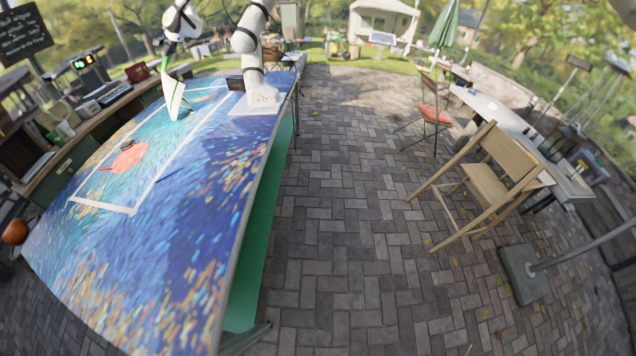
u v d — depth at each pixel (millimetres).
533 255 847
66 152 532
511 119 1028
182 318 262
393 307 833
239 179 525
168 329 241
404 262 1013
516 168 525
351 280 954
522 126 967
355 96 2774
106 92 860
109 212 410
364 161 1657
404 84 3536
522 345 506
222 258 361
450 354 608
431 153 1793
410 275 953
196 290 306
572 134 478
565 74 8293
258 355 666
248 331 518
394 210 1290
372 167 1604
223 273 338
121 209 423
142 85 1121
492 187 748
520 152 499
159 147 648
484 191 728
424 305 822
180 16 407
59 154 489
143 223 400
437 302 824
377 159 1687
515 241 1023
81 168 560
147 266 322
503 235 1076
